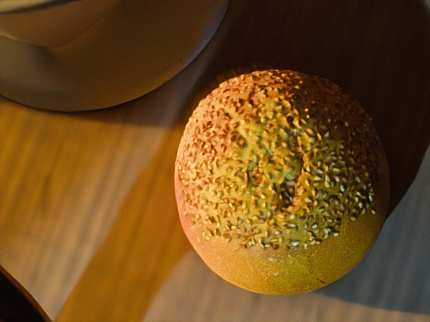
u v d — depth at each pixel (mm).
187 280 317
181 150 306
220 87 311
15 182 330
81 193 327
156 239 321
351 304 310
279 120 291
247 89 300
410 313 308
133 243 321
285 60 334
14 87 335
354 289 312
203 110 305
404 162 321
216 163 291
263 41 336
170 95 334
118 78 332
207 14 336
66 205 327
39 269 322
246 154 289
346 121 294
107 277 319
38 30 276
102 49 335
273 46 335
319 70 332
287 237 286
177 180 307
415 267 312
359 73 330
